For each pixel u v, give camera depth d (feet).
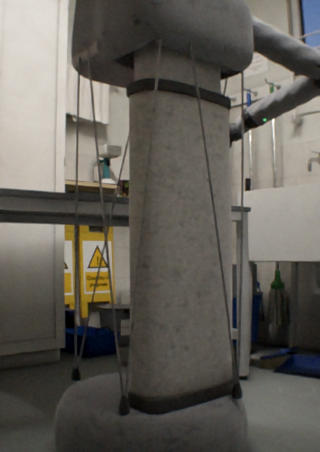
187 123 4.373
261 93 10.484
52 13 8.846
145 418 4.025
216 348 4.474
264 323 10.325
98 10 4.487
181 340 4.211
